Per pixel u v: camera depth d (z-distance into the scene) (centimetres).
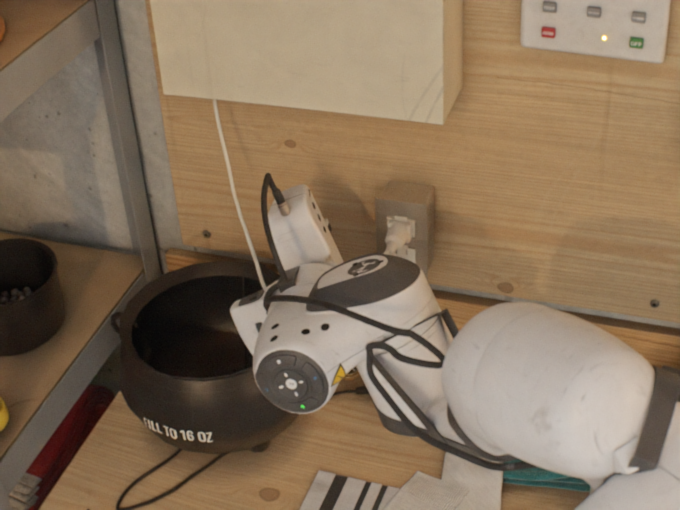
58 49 113.0
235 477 122.7
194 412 114.3
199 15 108.6
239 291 132.7
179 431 115.8
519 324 73.1
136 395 117.7
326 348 93.8
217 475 123.1
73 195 145.0
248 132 126.7
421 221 120.4
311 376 93.6
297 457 124.9
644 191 113.8
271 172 129.1
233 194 122.7
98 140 137.6
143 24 124.5
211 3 107.3
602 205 116.6
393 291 94.4
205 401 113.6
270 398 96.4
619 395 65.3
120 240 147.1
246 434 116.5
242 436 116.5
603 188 115.3
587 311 128.1
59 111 136.8
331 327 94.6
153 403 115.9
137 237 143.7
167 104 128.1
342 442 126.6
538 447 68.1
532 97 111.7
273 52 108.4
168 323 133.1
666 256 117.6
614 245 119.2
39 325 128.1
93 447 127.6
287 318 97.6
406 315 94.8
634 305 123.1
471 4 107.7
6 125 141.4
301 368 94.1
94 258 144.9
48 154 142.0
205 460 125.2
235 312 109.6
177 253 143.0
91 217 146.3
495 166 118.3
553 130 113.2
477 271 127.8
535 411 67.5
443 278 130.1
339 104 109.6
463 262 127.7
